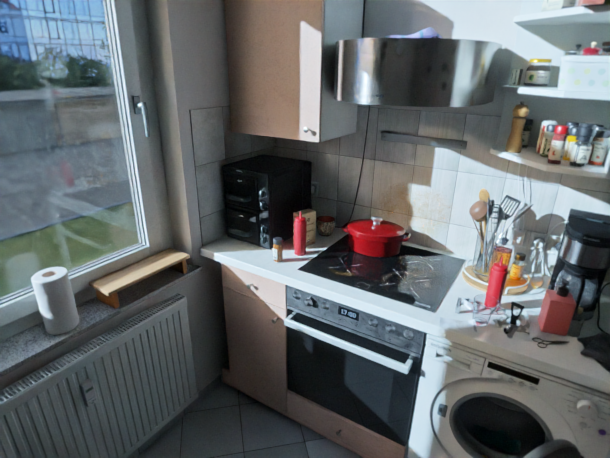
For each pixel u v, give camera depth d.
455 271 1.723
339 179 2.112
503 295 1.548
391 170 1.938
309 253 1.887
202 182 1.861
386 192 1.990
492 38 1.541
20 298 1.396
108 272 1.670
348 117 1.872
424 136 1.798
